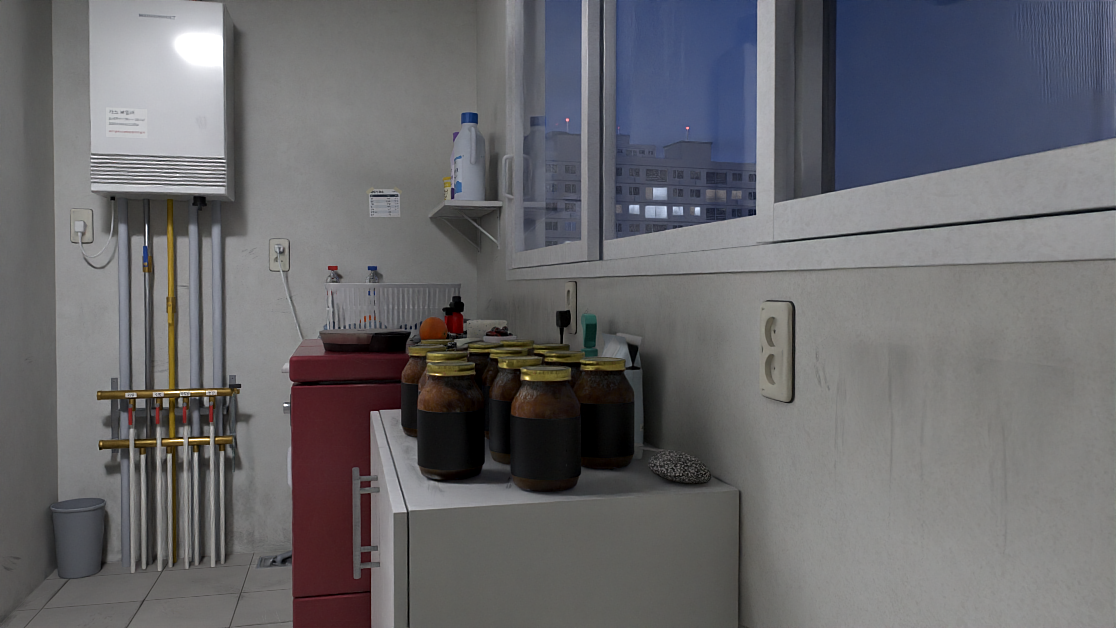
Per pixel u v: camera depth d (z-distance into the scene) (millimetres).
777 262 1077
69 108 3129
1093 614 630
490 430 1356
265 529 3328
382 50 3392
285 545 3347
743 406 1179
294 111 3318
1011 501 707
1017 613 701
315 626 1997
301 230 3334
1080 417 640
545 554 1119
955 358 770
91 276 3160
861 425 911
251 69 3277
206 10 3001
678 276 1404
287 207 3320
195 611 2718
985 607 736
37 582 2932
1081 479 639
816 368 997
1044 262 672
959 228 759
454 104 3466
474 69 3482
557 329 2197
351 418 2005
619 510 1142
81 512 3007
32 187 2904
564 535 1125
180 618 2660
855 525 922
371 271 3353
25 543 2823
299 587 1986
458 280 3486
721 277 1245
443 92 3454
